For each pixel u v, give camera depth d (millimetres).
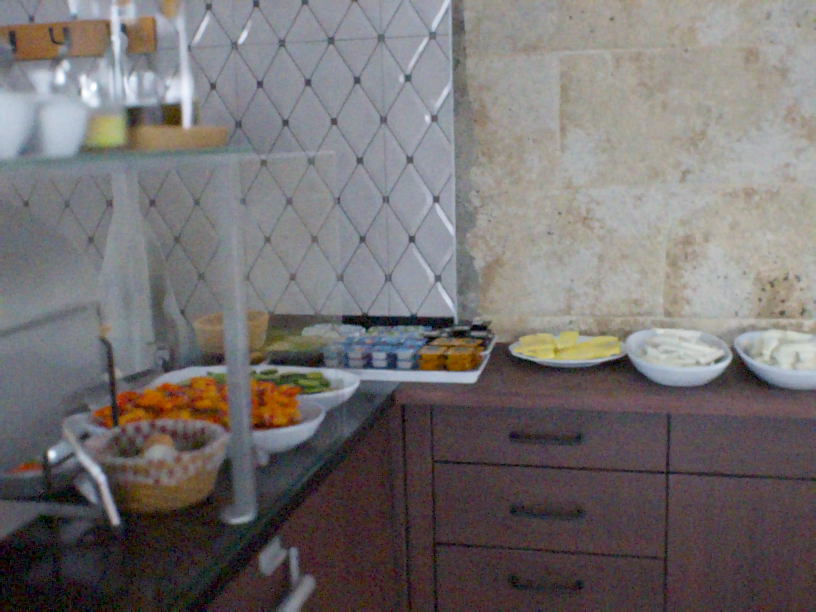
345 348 2047
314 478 1414
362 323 2301
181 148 1062
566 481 1868
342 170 2267
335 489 1579
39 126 837
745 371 1928
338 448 1525
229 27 2268
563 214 2185
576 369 1982
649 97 2101
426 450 1921
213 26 2276
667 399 1757
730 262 2120
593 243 2180
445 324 2256
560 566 1900
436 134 2203
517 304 2242
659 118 2104
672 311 2166
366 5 2188
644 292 2174
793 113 2040
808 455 1758
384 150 2236
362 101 2228
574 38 2114
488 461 1896
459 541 1938
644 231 2151
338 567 1601
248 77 2279
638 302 2180
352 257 2298
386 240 2272
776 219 2084
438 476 1924
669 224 2139
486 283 2250
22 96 783
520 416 1866
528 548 1909
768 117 2055
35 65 2396
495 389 1844
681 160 2109
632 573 1870
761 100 2050
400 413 1908
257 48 2262
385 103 2217
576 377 1917
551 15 2116
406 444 1928
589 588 1894
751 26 2030
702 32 2053
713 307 2145
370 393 1838
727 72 2056
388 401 1823
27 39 2367
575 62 2122
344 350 1964
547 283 2218
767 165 2070
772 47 2029
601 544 1874
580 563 1890
